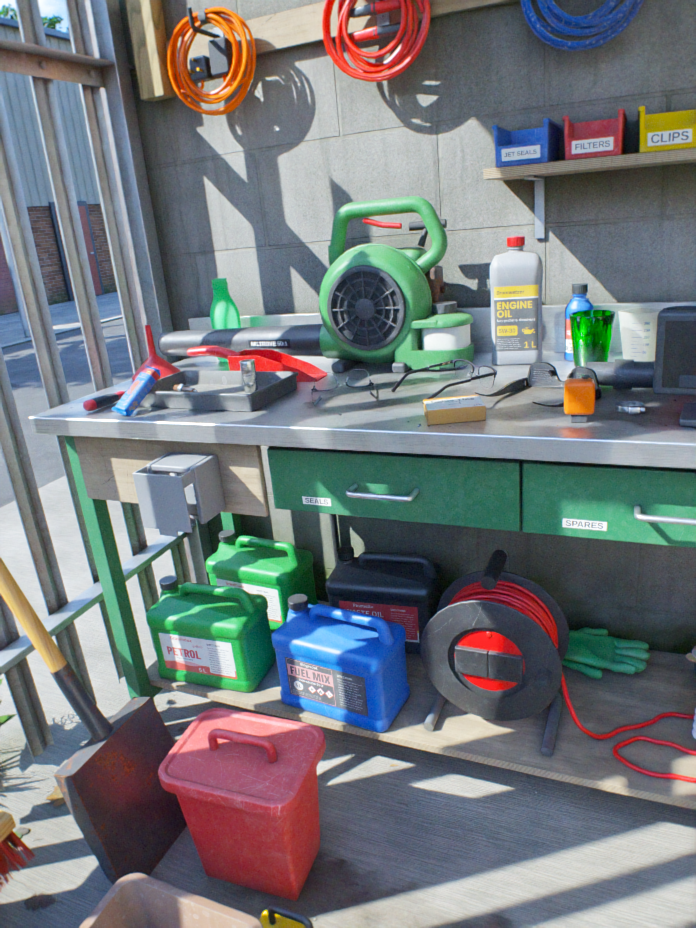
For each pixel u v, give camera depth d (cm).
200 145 164.1
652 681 146.5
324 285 141.7
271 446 122.0
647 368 109.6
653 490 95.8
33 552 152.9
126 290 174.4
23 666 151.4
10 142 138.9
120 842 125.7
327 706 144.8
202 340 160.2
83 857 135.5
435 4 131.1
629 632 164.6
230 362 145.2
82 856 135.7
